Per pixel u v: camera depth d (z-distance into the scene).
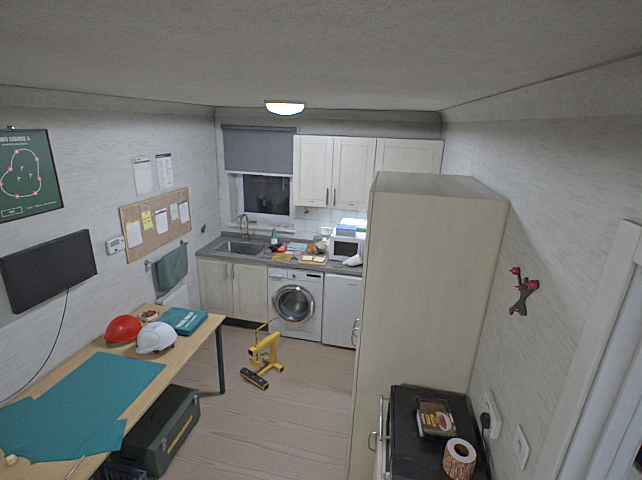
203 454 2.374
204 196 3.637
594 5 0.357
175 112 3.000
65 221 2.061
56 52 0.726
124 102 2.391
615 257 0.680
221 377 2.843
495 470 1.197
